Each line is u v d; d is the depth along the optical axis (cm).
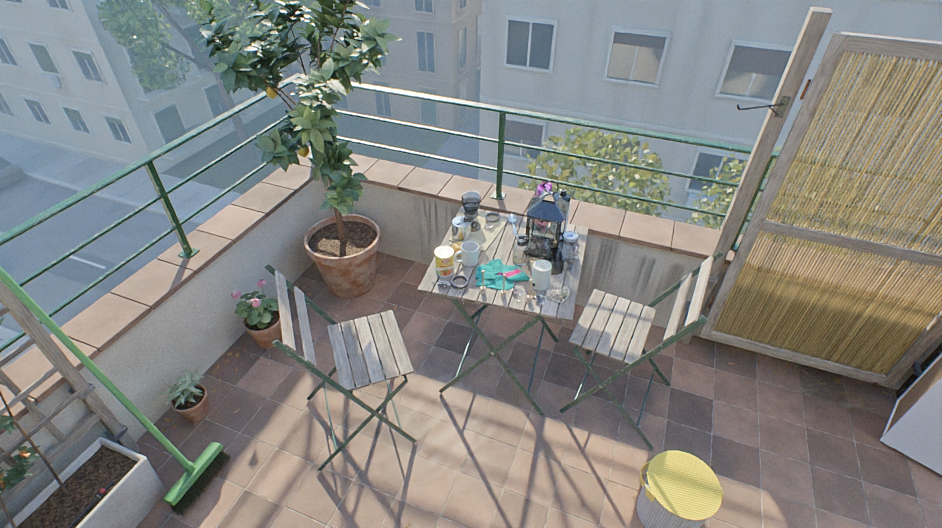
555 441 227.6
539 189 212.3
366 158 312.2
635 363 197.2
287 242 292.6
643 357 193.4
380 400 243.7
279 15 230.5
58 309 189.8
